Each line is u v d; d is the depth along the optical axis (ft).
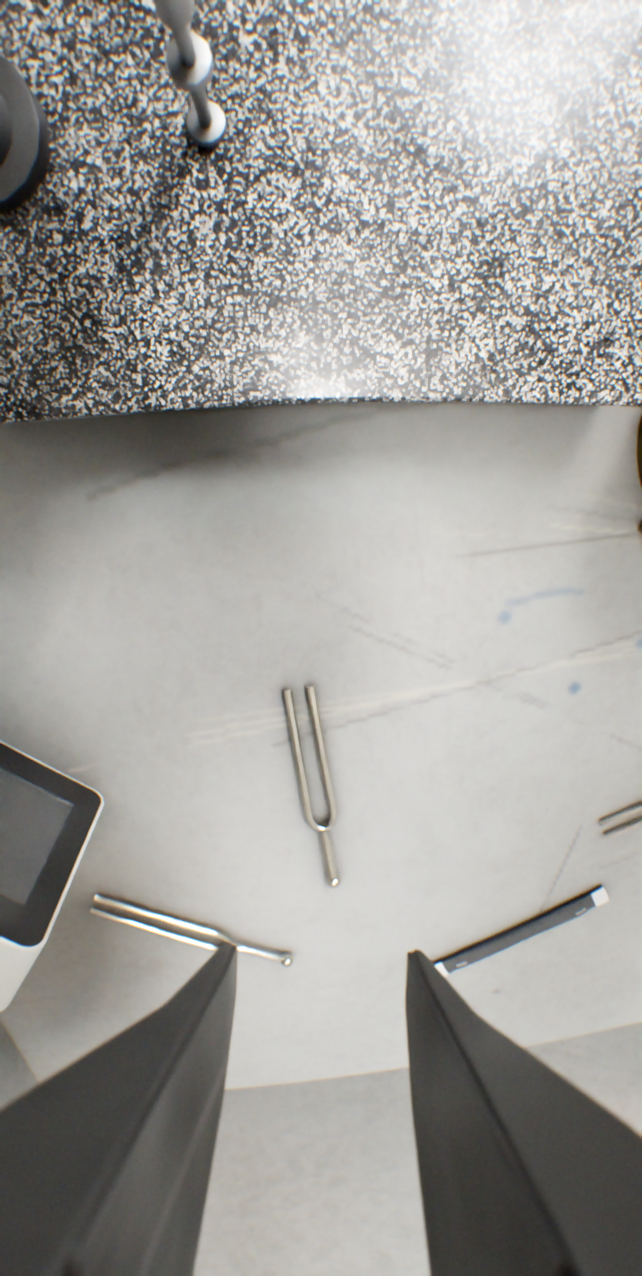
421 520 0.782
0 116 0.444
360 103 0.494
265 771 0.907
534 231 0.542
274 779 0.913
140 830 0.936
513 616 0.838
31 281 0.533
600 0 0.473
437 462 0.756
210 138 0.488
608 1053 1.457
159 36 0.466
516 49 0.483
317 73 0.483
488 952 1.057
